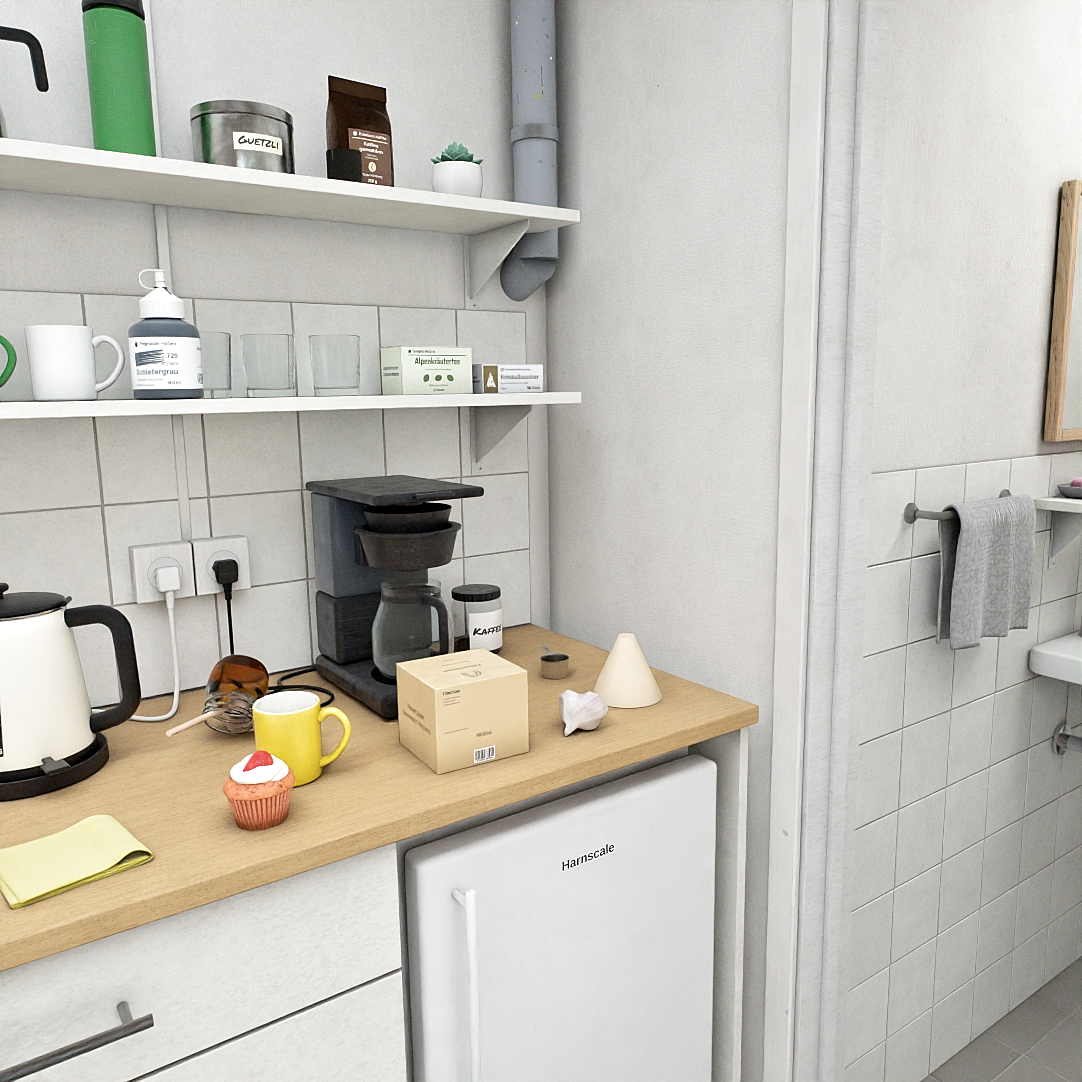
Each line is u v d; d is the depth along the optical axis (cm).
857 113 119.0
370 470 155.5
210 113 121.1
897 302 141.7
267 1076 95.3
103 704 135.2
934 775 164.8
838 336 123.1
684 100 137.7
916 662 156.7
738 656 140.7
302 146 142.5
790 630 129.7
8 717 104.3
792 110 120.1
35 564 127.7
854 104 119.0
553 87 155.9
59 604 109.2
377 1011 102.2
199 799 103.7
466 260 161.4
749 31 126.2
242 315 139.9
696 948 134.5
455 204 135.5
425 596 130.0
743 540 137.2
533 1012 117.3
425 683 109.8
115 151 115.8
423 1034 108.8
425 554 127.8
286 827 96.7
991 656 171.4
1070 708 193.8
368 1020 101.7
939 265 146.9
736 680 141.6
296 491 148.5
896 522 148.0
